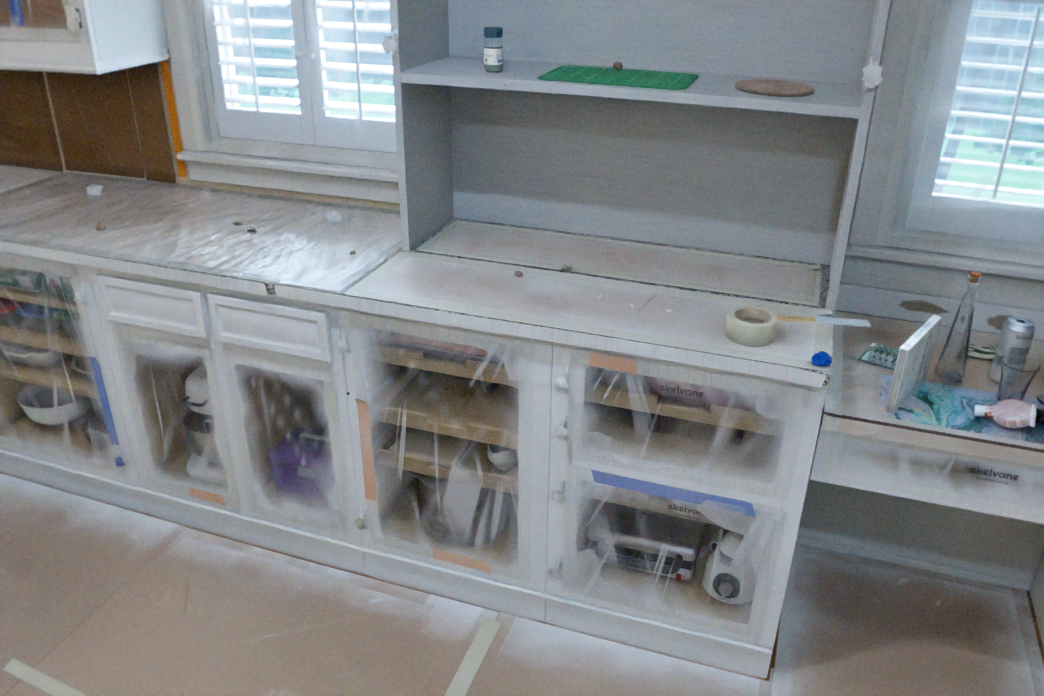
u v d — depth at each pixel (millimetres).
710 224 2306
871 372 1964
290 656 2196
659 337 1836
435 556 2343
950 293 2162
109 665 2151
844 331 2161
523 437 2066
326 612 2340
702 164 2243
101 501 2770
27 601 2346
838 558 2558
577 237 2400
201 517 2629
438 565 2359
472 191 2502
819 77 2054
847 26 1984
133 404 2497
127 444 2592
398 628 2292
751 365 1753
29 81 2879
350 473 2318
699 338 1836
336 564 2508
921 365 1860
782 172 2182
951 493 1810
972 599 2397
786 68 2071
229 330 2217
